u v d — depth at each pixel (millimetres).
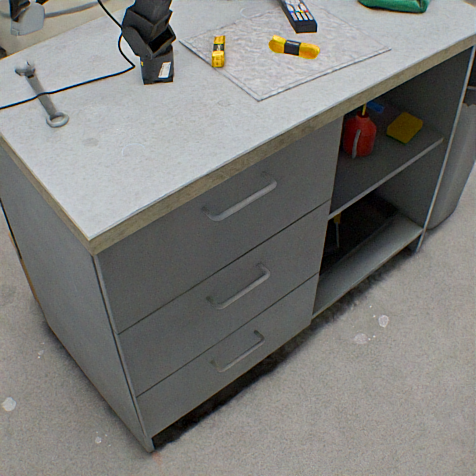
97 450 1513
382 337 1762
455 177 1877
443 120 1616
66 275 1166
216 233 1096
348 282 1754
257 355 1539
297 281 1437
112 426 1564
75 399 1616
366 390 1643
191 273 1117
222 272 1187
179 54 1169
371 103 1627
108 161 953
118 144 981
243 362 1507
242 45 1184
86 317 1213
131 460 1498
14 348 1722
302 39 1204
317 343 1752
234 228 1125
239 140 987
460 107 1559
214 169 942
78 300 1192
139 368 1192
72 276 1123
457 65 1481
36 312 1813
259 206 1138
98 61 1157
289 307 1494
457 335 1759
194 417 1590
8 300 1841
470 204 2140
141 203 891
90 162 952
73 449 1511
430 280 1905
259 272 1286
